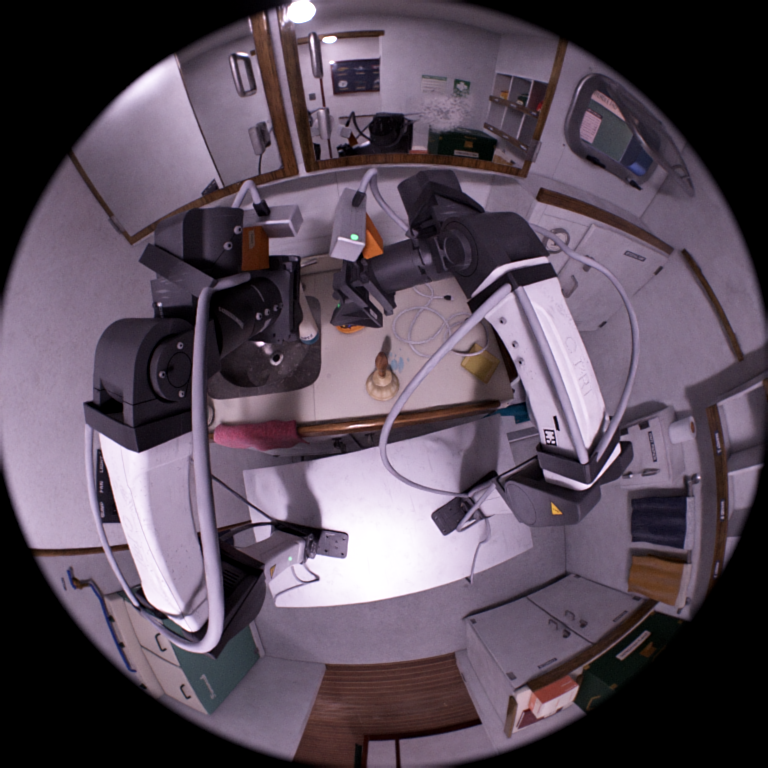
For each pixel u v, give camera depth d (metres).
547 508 0.167
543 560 1.097
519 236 0.156
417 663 0.860
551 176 0.433
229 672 0.495
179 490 0.119
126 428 0.078
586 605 0.597
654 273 0.480
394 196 0.543
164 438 0.100
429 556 0.502
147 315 0.401
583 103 0.177
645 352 0.628
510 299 0.156
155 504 0.095
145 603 0.085
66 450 0.159
